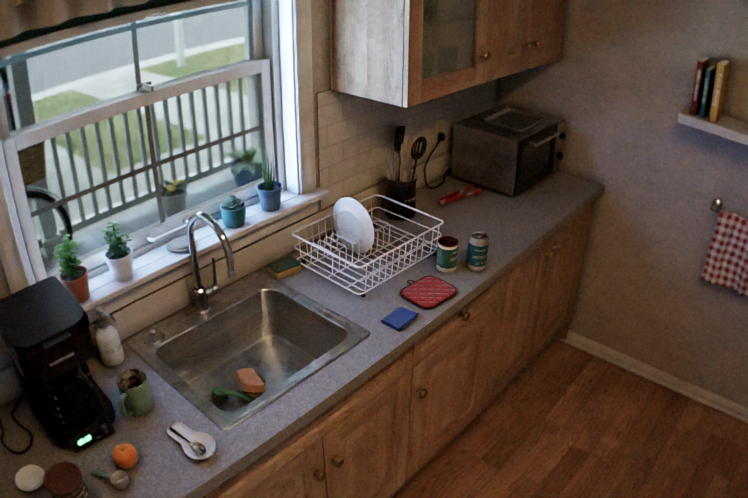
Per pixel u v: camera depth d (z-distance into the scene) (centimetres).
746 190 223.5
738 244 227.3
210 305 187.7
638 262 273.4
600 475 236.9
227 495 142.1
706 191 237.1
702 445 245.6
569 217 246.6
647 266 270.8
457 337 210.0
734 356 252.2
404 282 200.6
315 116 205.3
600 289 293.5
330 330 183.7
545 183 270.9
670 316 270.8
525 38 229.9
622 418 265.9
